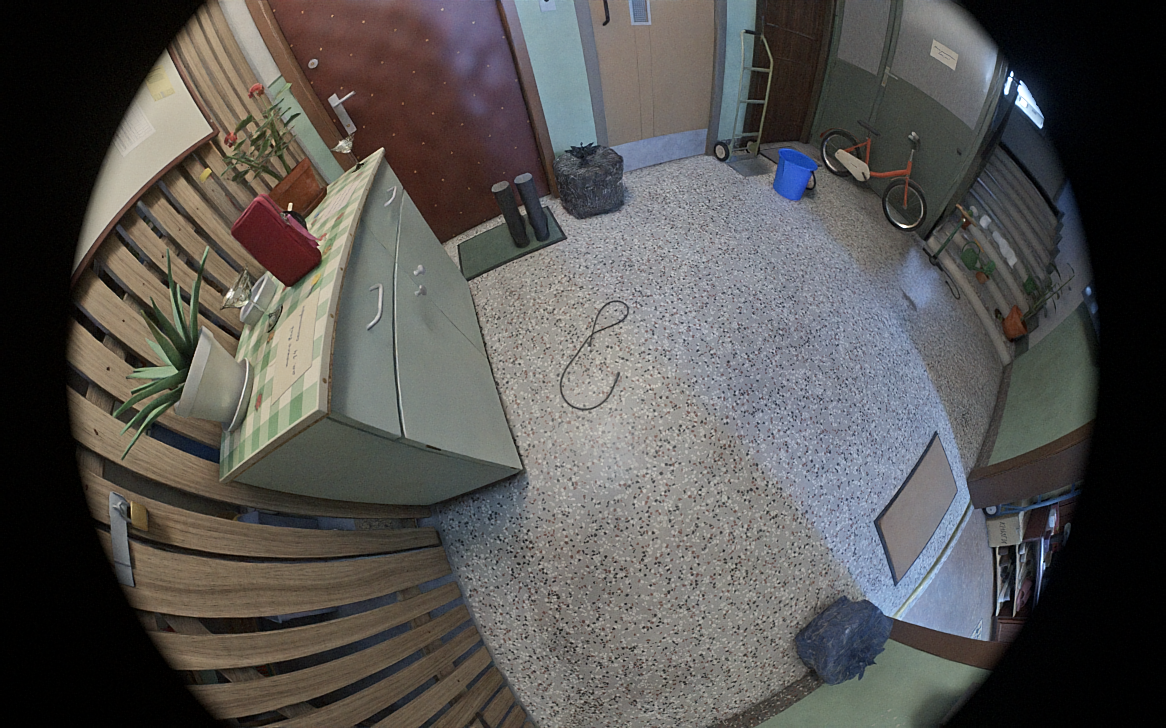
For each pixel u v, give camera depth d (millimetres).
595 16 751
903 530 555
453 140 1124
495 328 1263
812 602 574
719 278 1206
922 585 380
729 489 840
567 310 1245
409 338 542
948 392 713
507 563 833
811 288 1113
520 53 825
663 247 1329
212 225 272
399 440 394
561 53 887
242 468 223
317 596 299
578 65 965
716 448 909
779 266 1191
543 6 643
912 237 1158
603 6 705
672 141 1547
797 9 623
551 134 1267
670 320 1150
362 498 564
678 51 987
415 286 666
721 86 1204
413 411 450
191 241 207
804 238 1251
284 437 232
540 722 492
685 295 1192
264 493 319
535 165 1446
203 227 241
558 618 724
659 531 822
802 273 1156
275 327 323
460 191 1386
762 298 1130
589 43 865
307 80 476
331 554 412
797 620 557
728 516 801
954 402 678
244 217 209
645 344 1120
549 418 1049
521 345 1203
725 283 1190
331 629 269
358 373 340
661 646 628
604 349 1138
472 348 962
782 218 1334
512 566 826
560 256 1396
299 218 396
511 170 1411
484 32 706
